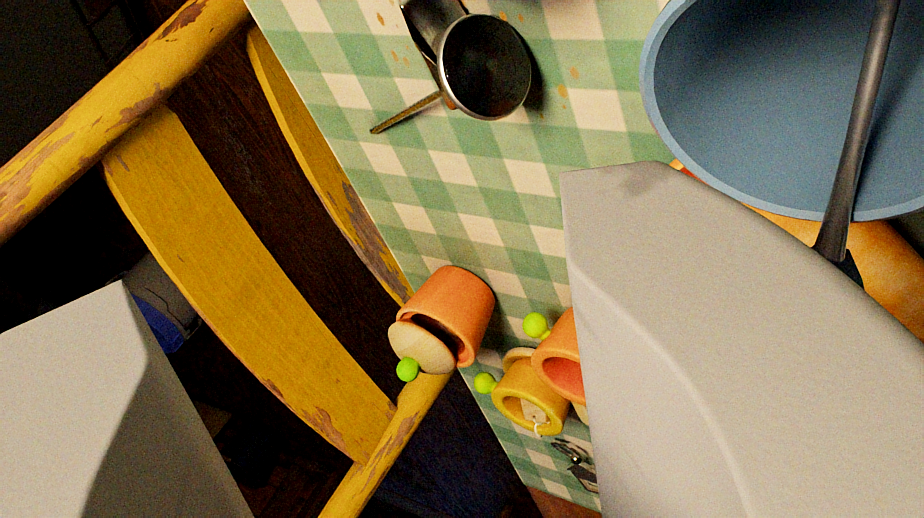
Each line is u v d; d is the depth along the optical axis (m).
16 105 1.631
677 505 0.080
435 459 3.406
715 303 0.074
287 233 2.492
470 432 2.990
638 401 0.080
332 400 0.661
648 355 0.073
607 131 0.396
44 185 0.446
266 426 4.287
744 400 0.064
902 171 0.231
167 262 0.529
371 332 2.749
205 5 0.499
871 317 0.069
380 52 0.433
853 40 0.273
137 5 1.964
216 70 2.007
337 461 4.164
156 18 1.966
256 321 0.598
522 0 0.362
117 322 0.096
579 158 0.419
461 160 0.468
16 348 0.098
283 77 0.566
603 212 0.094
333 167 0.624
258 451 4.222
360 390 0.683
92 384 0.085
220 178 2.430
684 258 0.082
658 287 0.078
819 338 0.068
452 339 0.569
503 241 0.510
